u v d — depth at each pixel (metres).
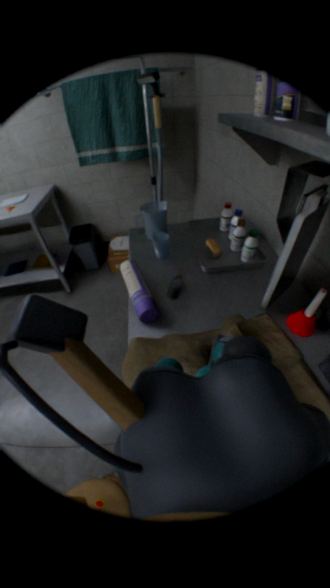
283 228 0.503
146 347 0.485
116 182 1.877
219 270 0.737
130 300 0.669
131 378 0.460
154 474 0.058
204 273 0.744
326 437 0.068
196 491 0.051
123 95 1.185
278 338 0.538
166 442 0.063
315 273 0.611
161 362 0.181
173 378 0.086
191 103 1.500
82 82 1.075
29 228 2.043
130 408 0.072
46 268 1.913
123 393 0.074
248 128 0.465
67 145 1.584
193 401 0.075
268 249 0.827
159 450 0.062
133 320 0.613
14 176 1.661
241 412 0.068
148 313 0.574
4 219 1.329
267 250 0.823
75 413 1.216
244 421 0.066
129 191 1.956
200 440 0.063
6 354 0.057
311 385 0.445
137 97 1.199
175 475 0.056
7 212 1.393
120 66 1.232
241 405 0.069
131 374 0.463
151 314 0.583
